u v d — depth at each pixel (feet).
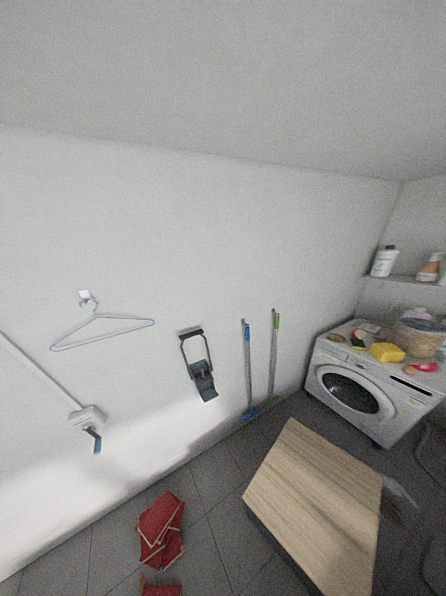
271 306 3.065
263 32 0.688
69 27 0.621
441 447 3.948
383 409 3.206
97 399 2.180
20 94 0.862
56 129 1.128
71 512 2.869
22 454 2.015
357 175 2.686
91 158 1.277
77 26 0.620
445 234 3.164
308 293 3.457
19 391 1.715
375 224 3.549
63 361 1.791
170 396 2.809
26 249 1.317
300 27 0.682
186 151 1.530
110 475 2.940
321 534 2.082
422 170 2.751
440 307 3.564
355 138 1.575
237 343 3.054
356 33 0.721
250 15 0.632
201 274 2.125
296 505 2.319
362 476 2.535
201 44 0.712
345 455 2.785
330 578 1.815
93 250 1.516
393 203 3.534
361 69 0.888
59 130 1.139
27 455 2.051
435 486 3.378
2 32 0.619
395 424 3.276
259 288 2.722
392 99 1.122
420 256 3.530
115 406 2.363
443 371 2.858
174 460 3.756
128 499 3.542
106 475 2.891
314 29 0.693
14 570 2.810
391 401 3.202
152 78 0.839
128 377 2.261
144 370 2.336
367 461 3.821
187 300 2.189
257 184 1.974
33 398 1.807
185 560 2.825
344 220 3.009
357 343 3.599
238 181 1.858
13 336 1.506
